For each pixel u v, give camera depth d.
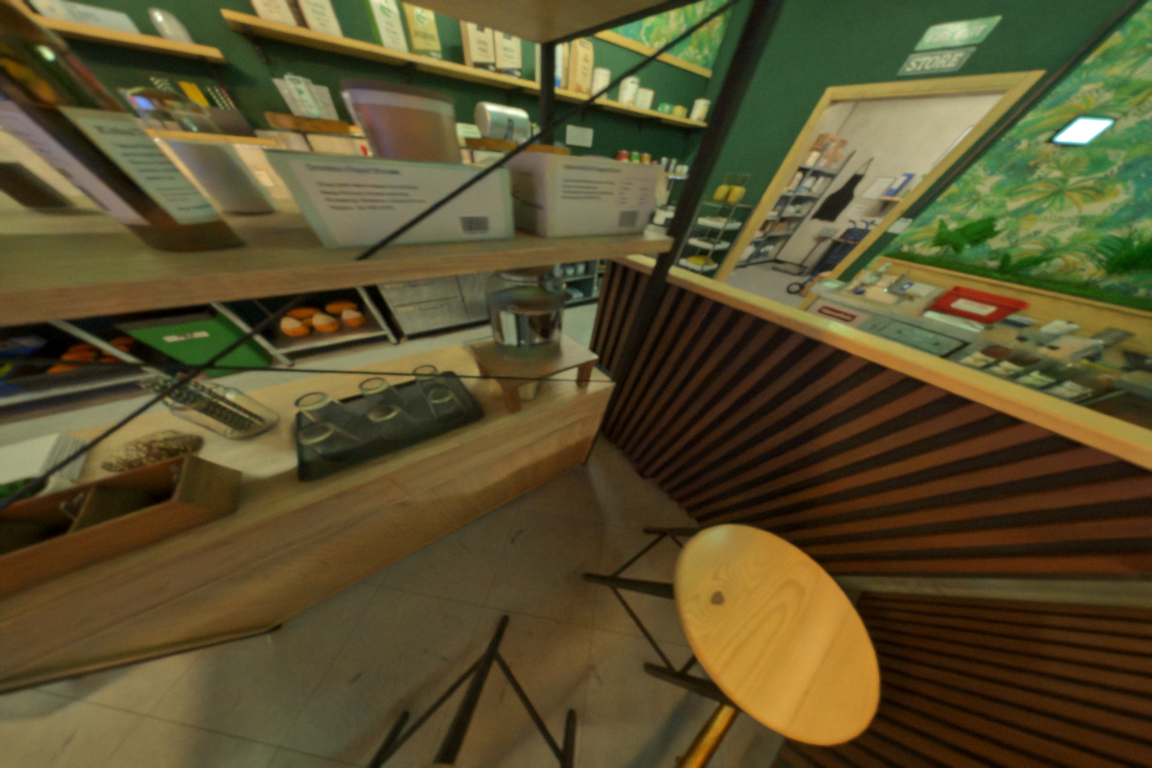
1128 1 1.234
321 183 0.241
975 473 0.456
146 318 1.561
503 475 0.945
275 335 1.907
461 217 0.318
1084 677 0.516
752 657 0.436
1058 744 0.469
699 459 1.023
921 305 1.743
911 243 2.021
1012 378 1.389
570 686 0.848
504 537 1.163
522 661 0.882
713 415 0.849
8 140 1.166
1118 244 1.480
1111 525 0.376
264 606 0.732
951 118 3.294
